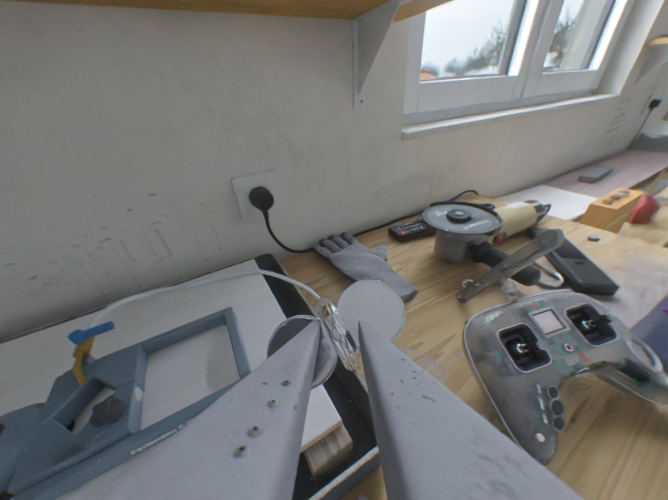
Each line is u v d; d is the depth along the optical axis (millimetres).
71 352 286
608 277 377
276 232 513
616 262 440
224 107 373
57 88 286
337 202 555
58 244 349
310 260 515
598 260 448
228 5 303
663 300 341
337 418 208
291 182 480
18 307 358
